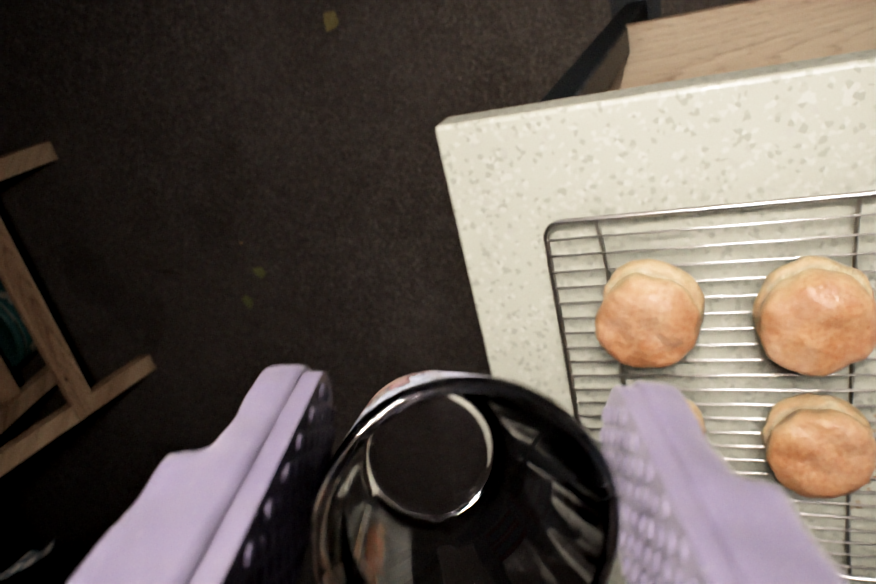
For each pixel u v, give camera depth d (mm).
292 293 1616
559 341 539
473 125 479
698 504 88
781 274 424
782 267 427
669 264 452
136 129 1538
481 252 524
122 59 1463
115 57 1466
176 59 1420
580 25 1141
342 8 1257
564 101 466
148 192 1613
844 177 419
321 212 1482
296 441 103
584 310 519
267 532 89
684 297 430
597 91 699
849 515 525
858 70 390
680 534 85
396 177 1384
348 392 1708
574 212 485
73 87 1540
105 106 1536
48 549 1514
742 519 84
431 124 1307
